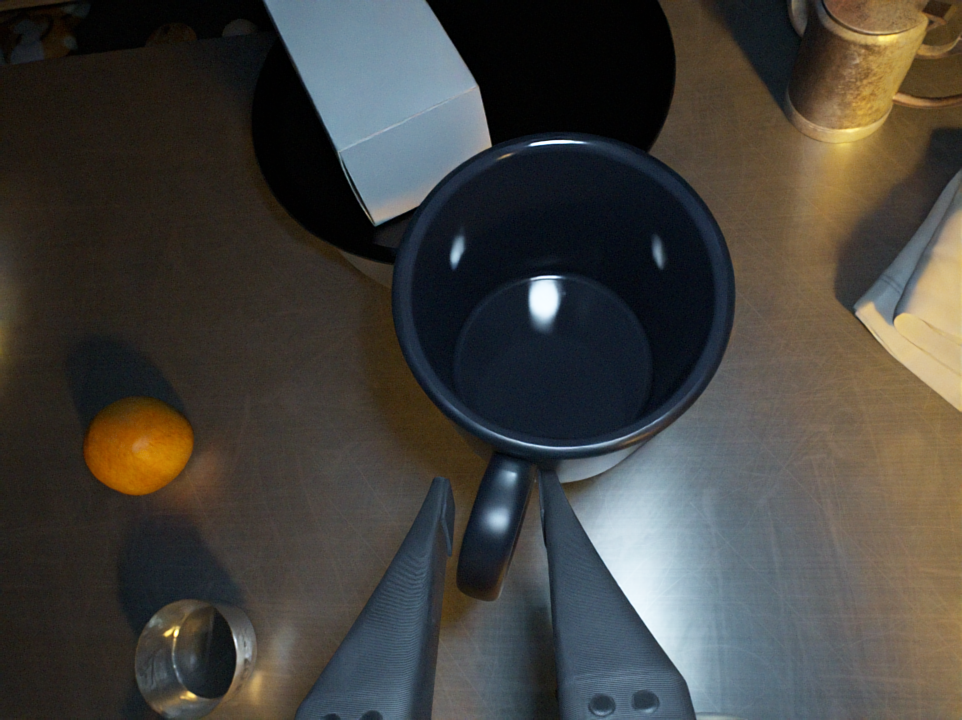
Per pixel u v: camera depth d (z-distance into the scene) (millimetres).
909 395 444
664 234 195
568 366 259
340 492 480
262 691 441
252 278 556
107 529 498
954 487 420
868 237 486
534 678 419
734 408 458
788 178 513
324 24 377
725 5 580
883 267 477
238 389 522
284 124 444
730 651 407
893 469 429
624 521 443
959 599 399
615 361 258
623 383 256
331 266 548
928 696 384
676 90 557
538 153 181
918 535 414
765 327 475
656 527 439
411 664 142
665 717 124
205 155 611
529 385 258
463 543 174
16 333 574
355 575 458
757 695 397
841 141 514
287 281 550
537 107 423
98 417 478
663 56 398
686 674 407
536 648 425
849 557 415
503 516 172
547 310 264
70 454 525
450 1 466
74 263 591
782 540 425
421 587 160
